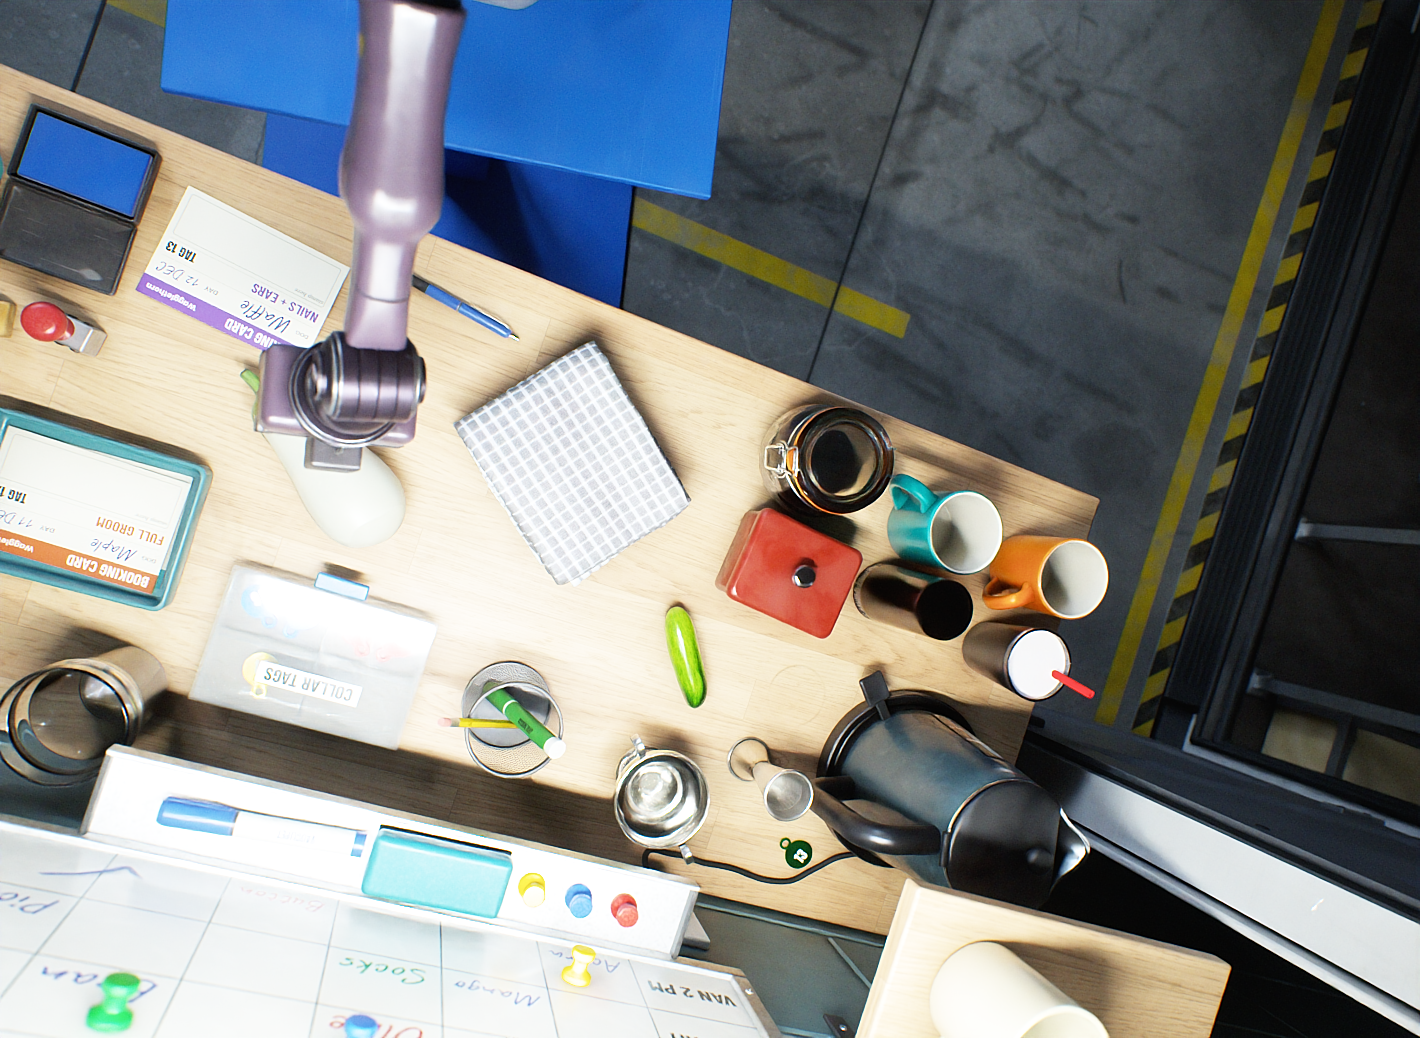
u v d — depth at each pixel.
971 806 0.824
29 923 0.552
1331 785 1.871
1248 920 0.855
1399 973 0.724
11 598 0.822
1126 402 2.113
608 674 0.958
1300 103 2.179
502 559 0.925
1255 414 2.211
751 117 1.859
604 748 0.962
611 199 1.788
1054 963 0.716
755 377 0.977
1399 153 2.252
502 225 1.741
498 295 0.908
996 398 2.032
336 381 0.546
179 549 0.822
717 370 0.967
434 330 0.896
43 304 0.743
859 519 1.016
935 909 0.688
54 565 0.820
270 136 1.636
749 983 0.780
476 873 0.716
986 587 1.027
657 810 0.931
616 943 0.772
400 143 0.484
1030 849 0.822
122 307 0.830
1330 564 2.285
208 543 0.858
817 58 1.885
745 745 0.988
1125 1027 0.736
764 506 0.989
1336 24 2.191
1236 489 2.205
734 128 1.852
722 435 0.973
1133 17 2.057
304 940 0.631
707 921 0.941
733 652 0.990
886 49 1.920
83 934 0.559
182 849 0.689
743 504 0.983
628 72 0.973
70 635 0.835
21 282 0.809
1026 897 0.839
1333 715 2.126
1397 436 2.312
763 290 1.887
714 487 0.974
